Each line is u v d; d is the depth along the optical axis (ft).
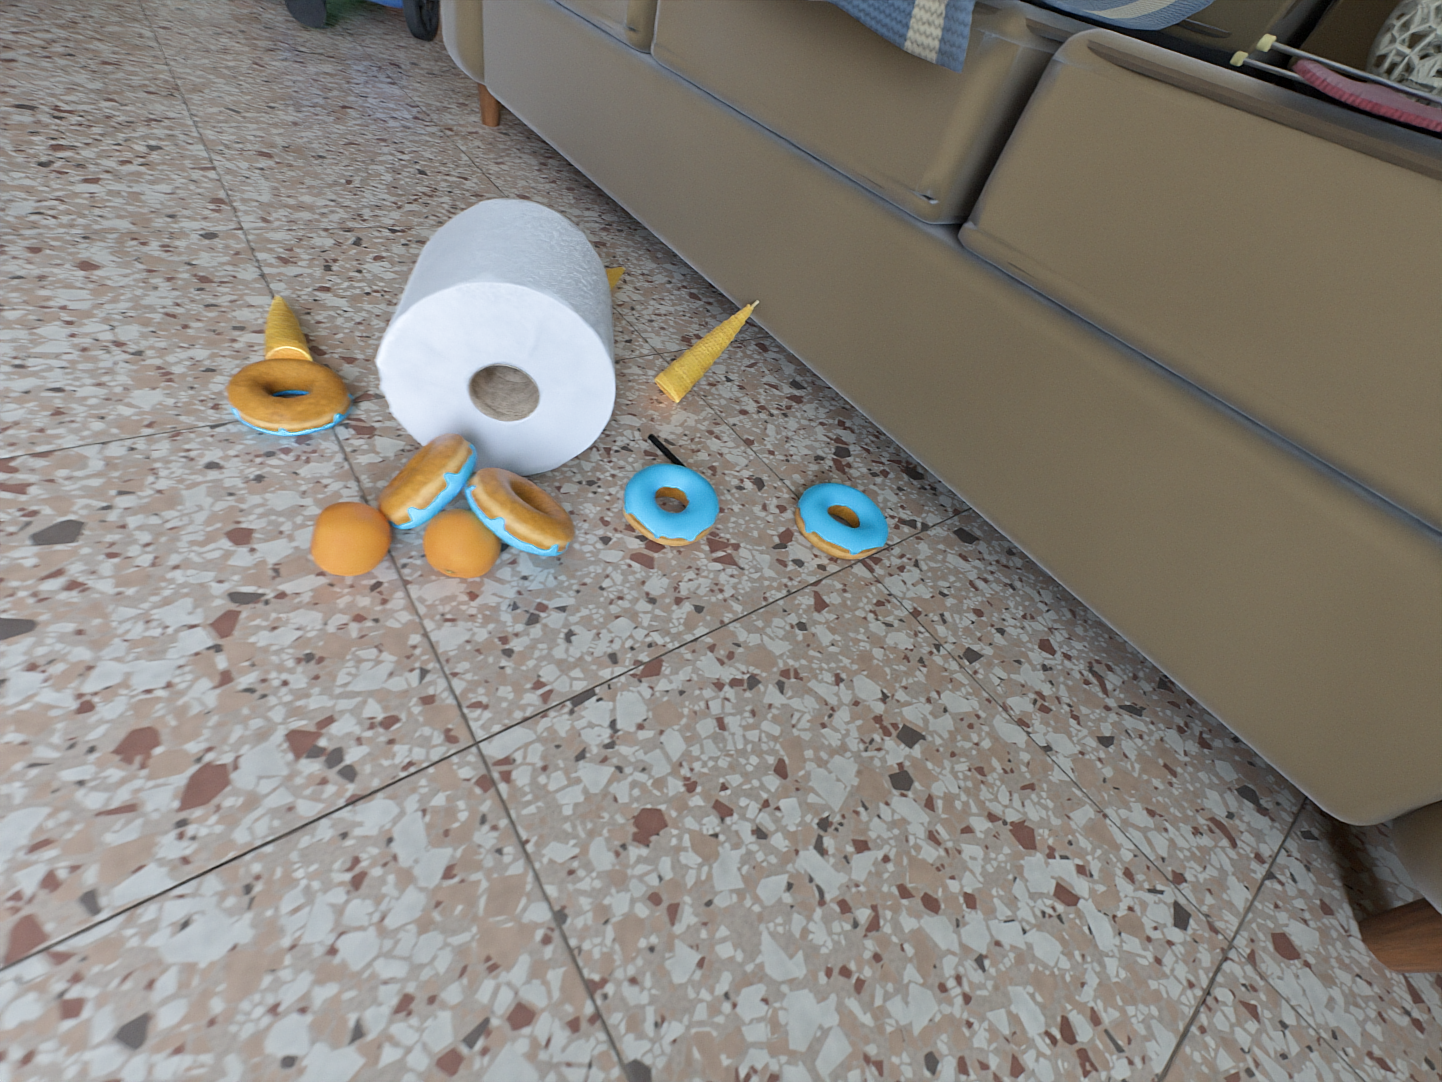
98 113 3.018
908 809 1.494
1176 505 1.471
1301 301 1.206
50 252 2.202
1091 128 1.408
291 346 1.955
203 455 1.740
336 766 1.272
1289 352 1.246
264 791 1.212
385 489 1.663
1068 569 1.730
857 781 1.514
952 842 1.463
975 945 1.317
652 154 2.665
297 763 1.259
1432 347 1.093
